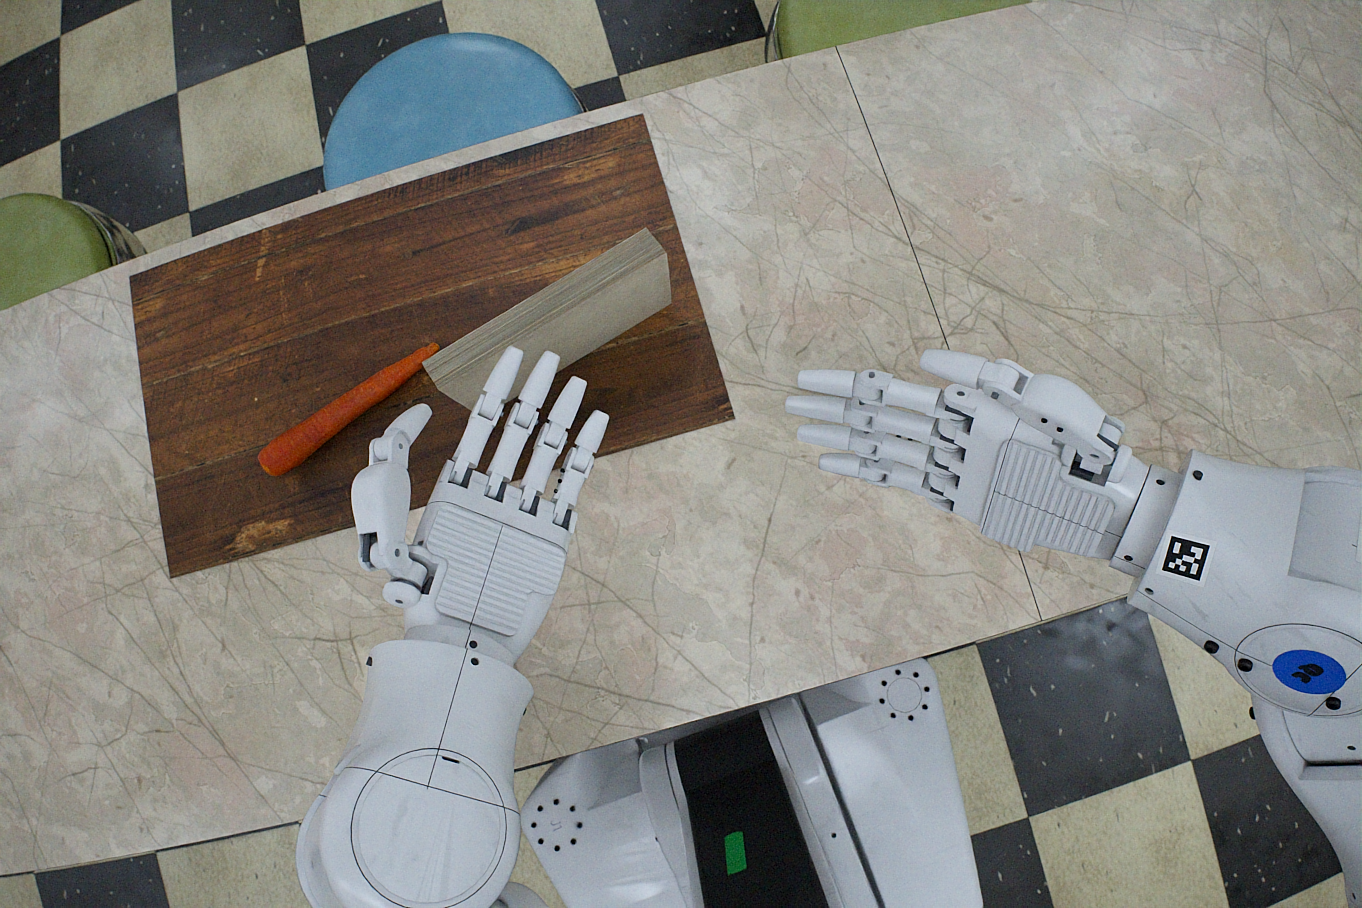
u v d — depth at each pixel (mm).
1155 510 334
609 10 1513
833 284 611
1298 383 580
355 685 581
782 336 607
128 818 572
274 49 1543
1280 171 608
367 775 280
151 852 1300
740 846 736
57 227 1032
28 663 596
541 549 405
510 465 429
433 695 313
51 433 627
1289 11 632
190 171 1508
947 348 599
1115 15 638
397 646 334
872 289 609
